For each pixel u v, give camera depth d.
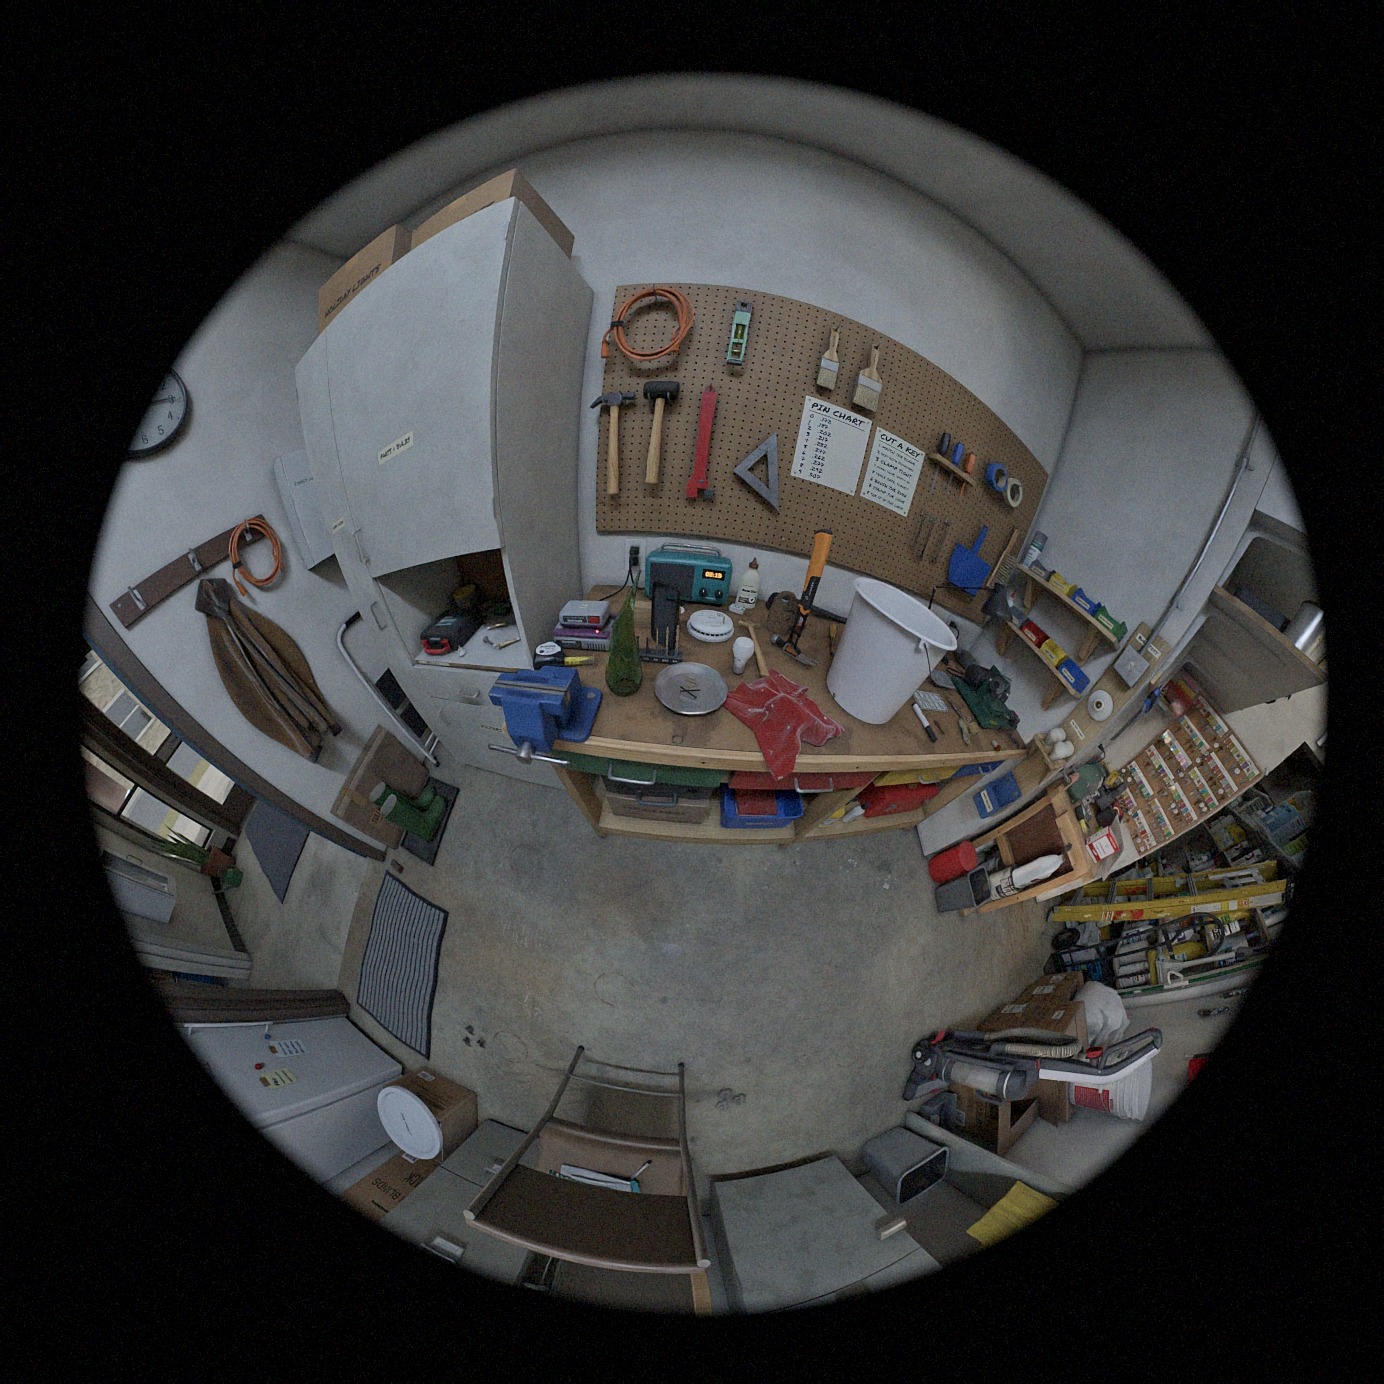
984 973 0.449
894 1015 0.466
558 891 0.899
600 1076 0.289
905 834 1.231
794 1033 0.498
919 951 0.701
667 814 0.989
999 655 0.815
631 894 0.963
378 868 0.576
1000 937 0.576
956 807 0.983
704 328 0.281
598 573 0.886
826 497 0.653
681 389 0.435
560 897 0.882
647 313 0.232
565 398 0.374
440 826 0.910
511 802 1.143
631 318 0.240
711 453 0.586
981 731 0.625
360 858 0.541
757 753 0.502
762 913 0.951
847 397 0.397
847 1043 0.411
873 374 0.302
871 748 0.535
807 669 0.700
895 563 0.772
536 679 0.392
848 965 0.728
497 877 0.854
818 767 0.516
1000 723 0.628
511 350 0.144
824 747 0.526
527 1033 0.359
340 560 0.287
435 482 0.271
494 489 0.328
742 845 1.191
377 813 0.647
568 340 0.233
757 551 0.829
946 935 0.723
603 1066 0.332
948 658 0.892
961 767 0.666
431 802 0.961
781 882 1.063
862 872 1.085
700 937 0.857
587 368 0.360
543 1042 0.350
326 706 0.418
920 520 0.635
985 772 0.651
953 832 0.950
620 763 0.577
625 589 0.901
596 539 0.795
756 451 0.559
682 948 0.812
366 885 0.469
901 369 0.270
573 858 1.028
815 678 0.678
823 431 0.497
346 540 0.257
